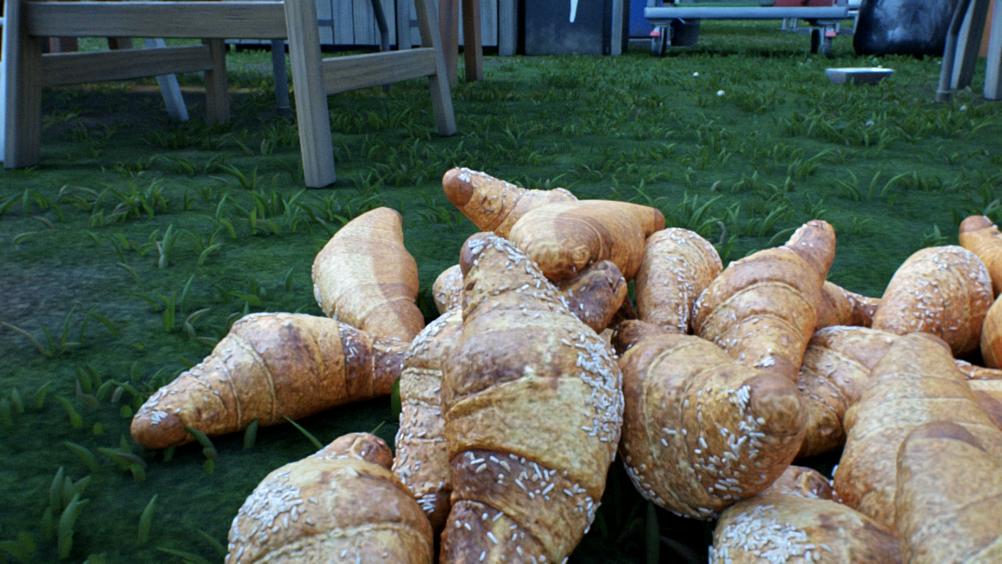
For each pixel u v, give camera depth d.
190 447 0.422
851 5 7.160
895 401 0.327
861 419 0.331
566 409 0.302
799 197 0.984
